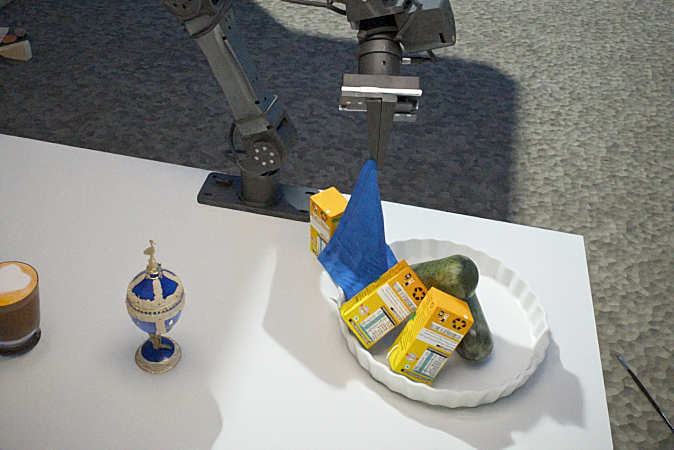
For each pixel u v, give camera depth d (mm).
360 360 967
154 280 886
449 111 2924
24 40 3153
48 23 3297
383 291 958
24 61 3009
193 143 2623
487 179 2572
